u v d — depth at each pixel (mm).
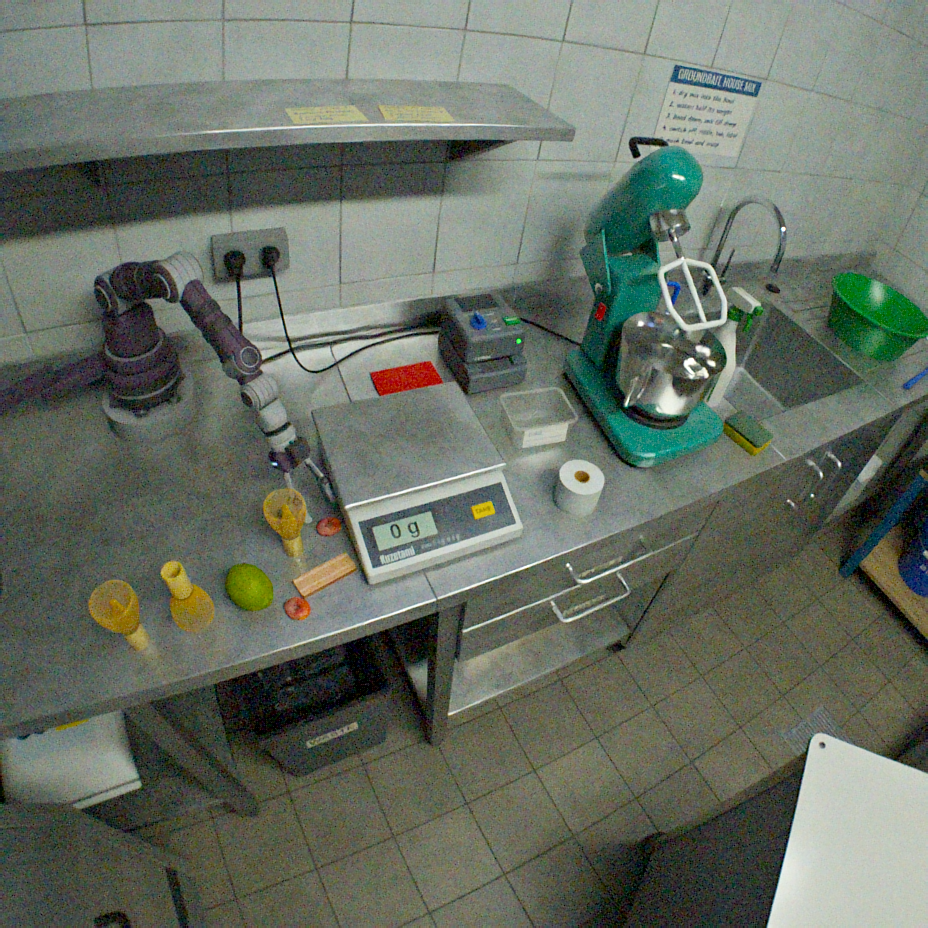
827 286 2021
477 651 1041
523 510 964
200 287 684
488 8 935
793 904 568
